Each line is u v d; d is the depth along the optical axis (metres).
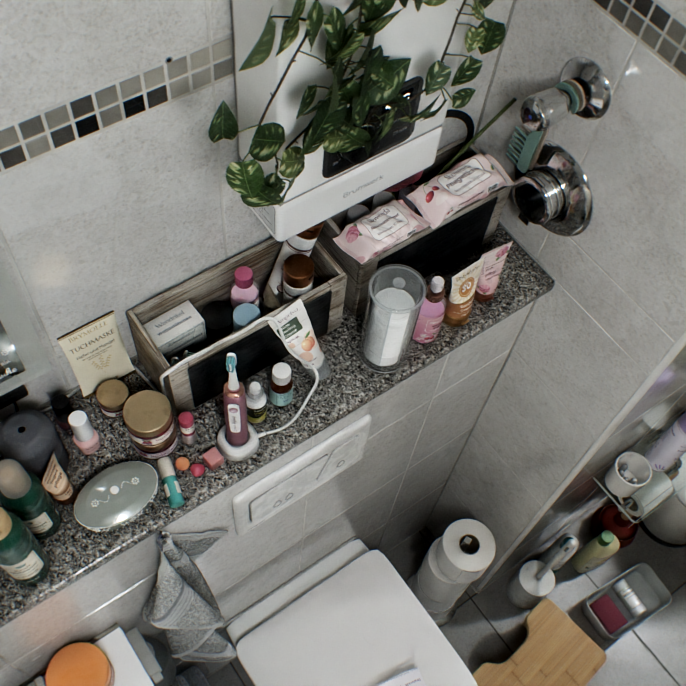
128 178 0.924
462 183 1.195
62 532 1.077
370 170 1.010
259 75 0.828
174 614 1.263
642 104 1.014
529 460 1.690
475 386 1.586
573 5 1.029
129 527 1.086
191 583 1.366
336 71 0.715
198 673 1.828
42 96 0.775
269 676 1.735
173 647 1.520
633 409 1.360
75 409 1.135
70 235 0.938
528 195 1.205
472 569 1.836
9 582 1.042
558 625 2.098
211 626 1.350
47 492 1.022
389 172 1.040
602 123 1.083
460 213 1.215
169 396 1.136
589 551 2.247
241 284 1.144
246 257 1.159
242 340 1.105
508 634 2.259
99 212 0.938
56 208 0.893
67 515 1.089
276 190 0.815
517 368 1.555
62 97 0.789
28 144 0.807
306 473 1.320
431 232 1.204
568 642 2.079
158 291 1.122
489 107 1.256
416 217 1.196
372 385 1.213
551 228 1.258
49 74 0.761
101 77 0.799
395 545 2.353
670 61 0.952
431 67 0.842
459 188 1.193
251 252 1.160
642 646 2.267
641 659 2.250
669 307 1.145
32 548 0.973
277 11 0.736
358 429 1.313
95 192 0.910
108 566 1.152
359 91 0.774
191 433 1.120
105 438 1.145
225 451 1.130
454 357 1.372
